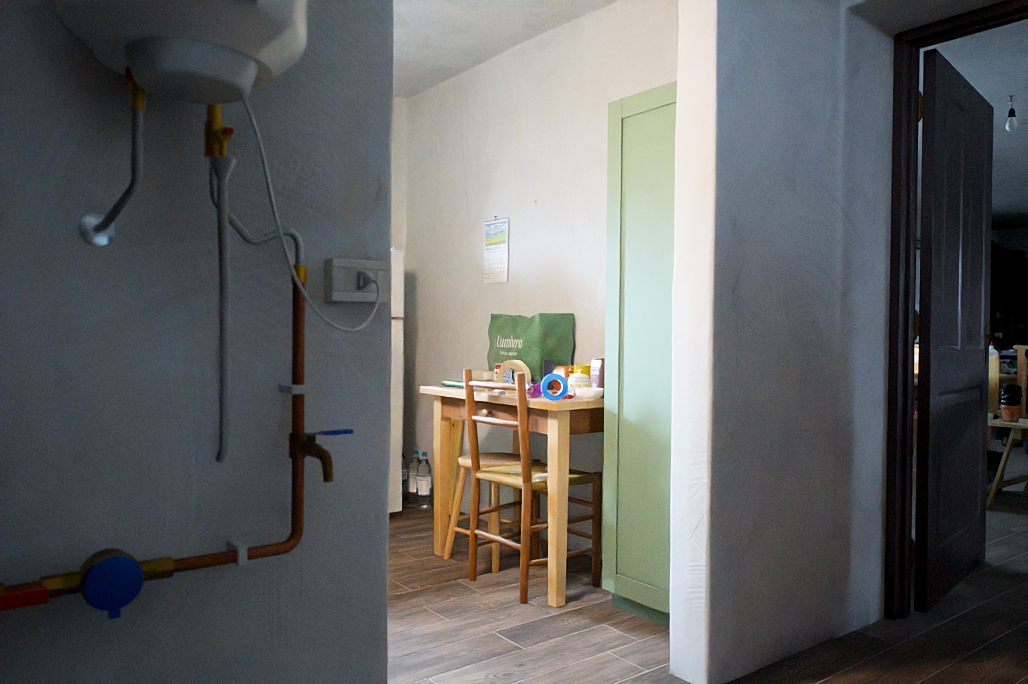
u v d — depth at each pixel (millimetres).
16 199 1156
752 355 2271
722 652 2208
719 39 2160
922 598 2788
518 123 3914
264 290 1387
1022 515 4387
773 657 2366
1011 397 4441
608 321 2802
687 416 2224
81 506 1215
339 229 1472
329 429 1467
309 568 1448
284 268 1408
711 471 2168
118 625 1250
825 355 2516
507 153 3985
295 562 1431
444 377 4481
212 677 1343
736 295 2218
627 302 2737
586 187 3515
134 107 1137
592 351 3479
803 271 2429
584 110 3522
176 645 1305
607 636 2562
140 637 1271
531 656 2396
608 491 2802
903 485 2749
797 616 2442
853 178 2587
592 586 3071
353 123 1484
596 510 3054
